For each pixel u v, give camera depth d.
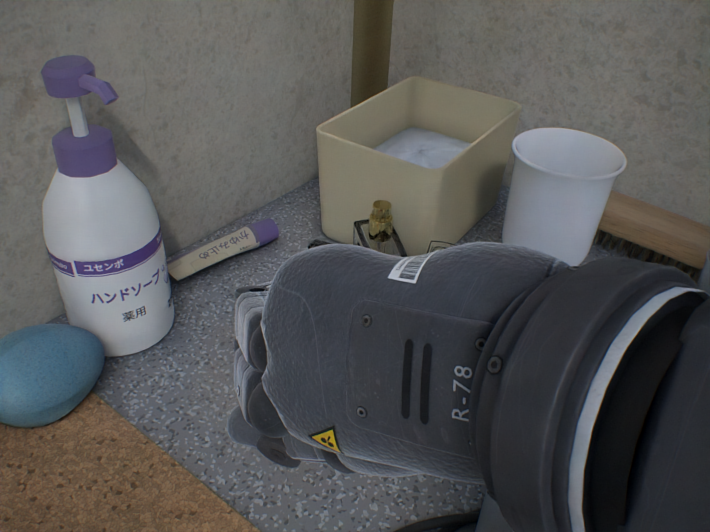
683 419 0.105
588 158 0.484
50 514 0.334
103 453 0.370
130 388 0.416
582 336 0.113
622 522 0.107
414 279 0.155
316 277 0.169
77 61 0.351
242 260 0.537
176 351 0.445
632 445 0.105
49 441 0.374
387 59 0.699
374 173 0.495
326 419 0.170
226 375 0.429
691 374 0.106
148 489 0.352
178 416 0.399
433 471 0.161
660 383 0.109
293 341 0.172
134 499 0.346
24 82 0.386
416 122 0.646
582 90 0.585
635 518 0.106
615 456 0.107
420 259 0.160
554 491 0.114
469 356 0.144
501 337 0.127
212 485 0.360
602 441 0.109
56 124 0.415
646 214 0.552
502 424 0.118
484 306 0.145
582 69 0.577
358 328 0.159
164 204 0.519
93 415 0.392
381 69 0.697
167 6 0.449
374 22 0.654
